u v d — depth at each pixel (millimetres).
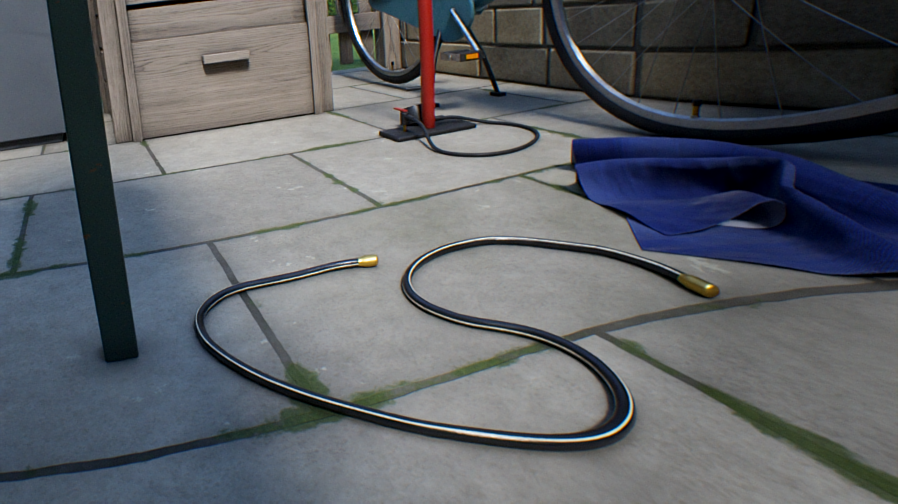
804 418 341
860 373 375
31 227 959
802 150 788
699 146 686
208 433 410
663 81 1186
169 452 394
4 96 1622
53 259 807
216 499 342
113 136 1681
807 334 411
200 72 1550
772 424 336
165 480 366
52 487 370
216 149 1350
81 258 799
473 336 467
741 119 814
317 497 329
